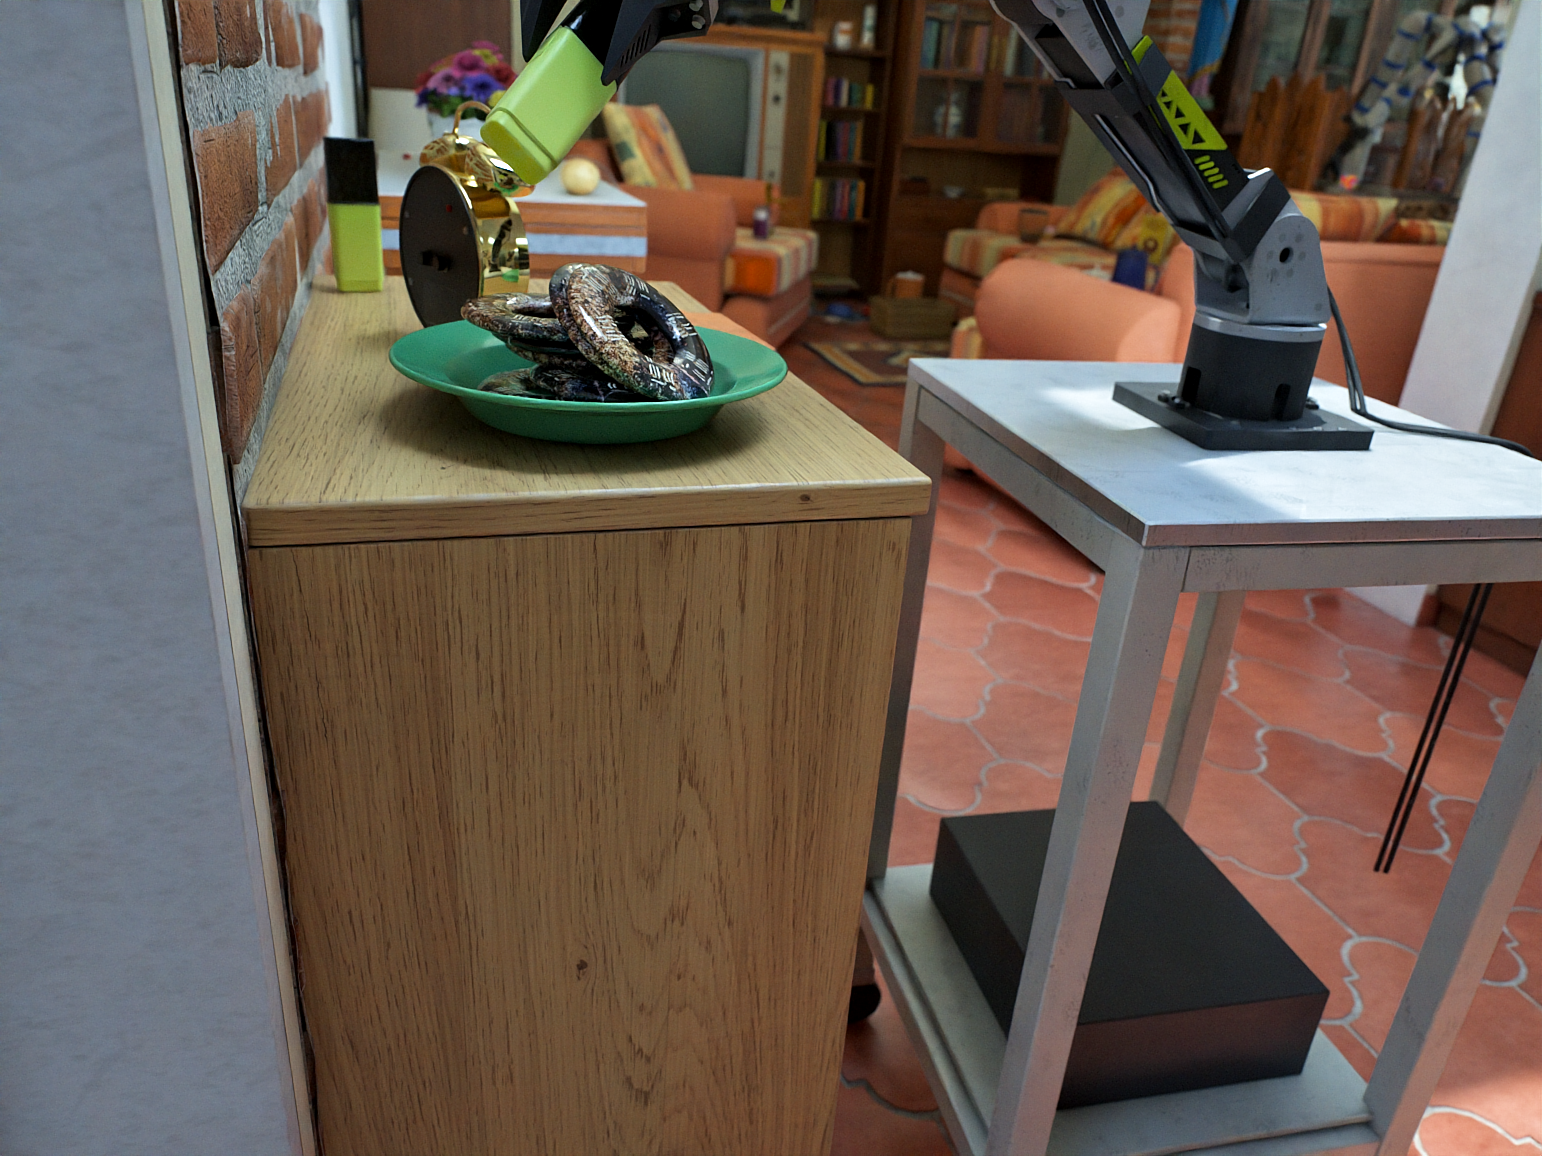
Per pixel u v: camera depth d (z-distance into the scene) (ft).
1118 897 3.510
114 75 1.167
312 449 1.870
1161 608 2.230
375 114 12.251
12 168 1.173
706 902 2.194
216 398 1.536
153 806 1.505
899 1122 3.932
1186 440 2.710
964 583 8.408
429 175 2.474
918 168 19.605
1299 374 2.708
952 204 18.877
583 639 1.878
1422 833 5.797
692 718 2.008
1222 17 19.138
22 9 1.122
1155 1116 3.153
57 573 1.348
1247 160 15.877
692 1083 2.387
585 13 1.894
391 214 6.231
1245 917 3.463
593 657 1.898
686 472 1.895
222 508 1.542
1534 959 4.956
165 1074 1.683
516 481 1.794
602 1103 2.330
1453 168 19.696
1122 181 16.613
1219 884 3.605
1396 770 6.357
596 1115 2.339
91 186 1.200
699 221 13.262
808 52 16.787
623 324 2.083
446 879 1.990
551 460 1.904
